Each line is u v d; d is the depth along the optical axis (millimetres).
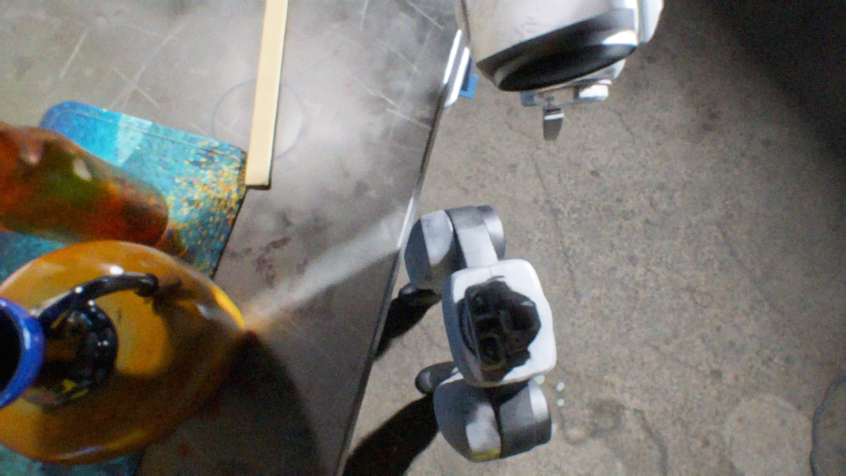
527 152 1334
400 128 381
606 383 1196
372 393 1194
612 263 1263
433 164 1328
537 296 442
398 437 1171
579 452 1160
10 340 200
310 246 360
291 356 343
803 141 1337
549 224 1288
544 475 1149
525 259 1267
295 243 361
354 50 397
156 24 404
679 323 1227
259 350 344
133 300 225
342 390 337
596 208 1297
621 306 1238
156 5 408
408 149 377
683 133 1344
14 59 397
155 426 226
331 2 408
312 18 404
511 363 429
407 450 1164
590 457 1158
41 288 223
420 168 374
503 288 444
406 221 365
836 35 1411
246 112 385
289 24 403
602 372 1202
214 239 360
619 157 1329
